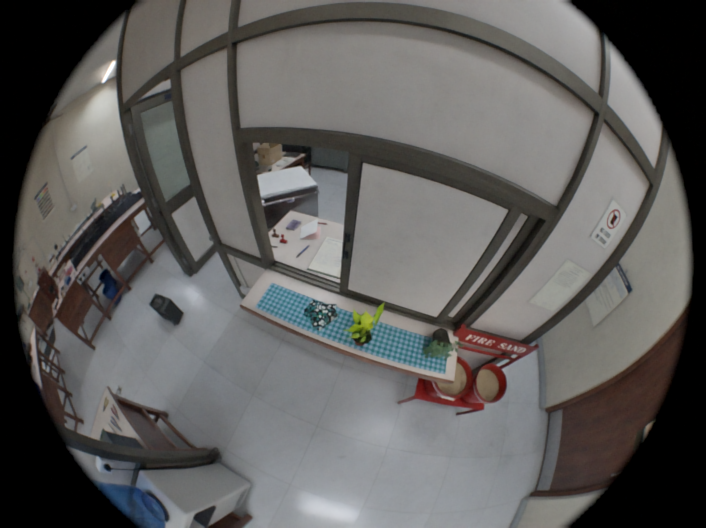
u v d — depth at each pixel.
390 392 1.573
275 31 0.341
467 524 0.542
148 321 1.627
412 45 0.323
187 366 1.446
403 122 0.498
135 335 1.457
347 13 0.269
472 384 1.057
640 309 0.429
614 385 0.503
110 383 0.929
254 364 1.616
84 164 1.254
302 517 0.712
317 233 1.492
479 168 0.503
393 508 0.818
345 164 4.187
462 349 1.209
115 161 2.134
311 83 0.477
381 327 1.043
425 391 1.233
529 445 1.027
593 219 0.387
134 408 0.686
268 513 0.681
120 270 1.987
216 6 0.207
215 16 0.251
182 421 1.069
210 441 1.036
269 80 0.486
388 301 1.076
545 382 1.426
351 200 0.729
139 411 0.719
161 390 1.190
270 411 1.357
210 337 1.704
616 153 0.194
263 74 0.471
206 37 0.329
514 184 0.483
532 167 0.423
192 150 0.787
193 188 0.955
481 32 0.210
